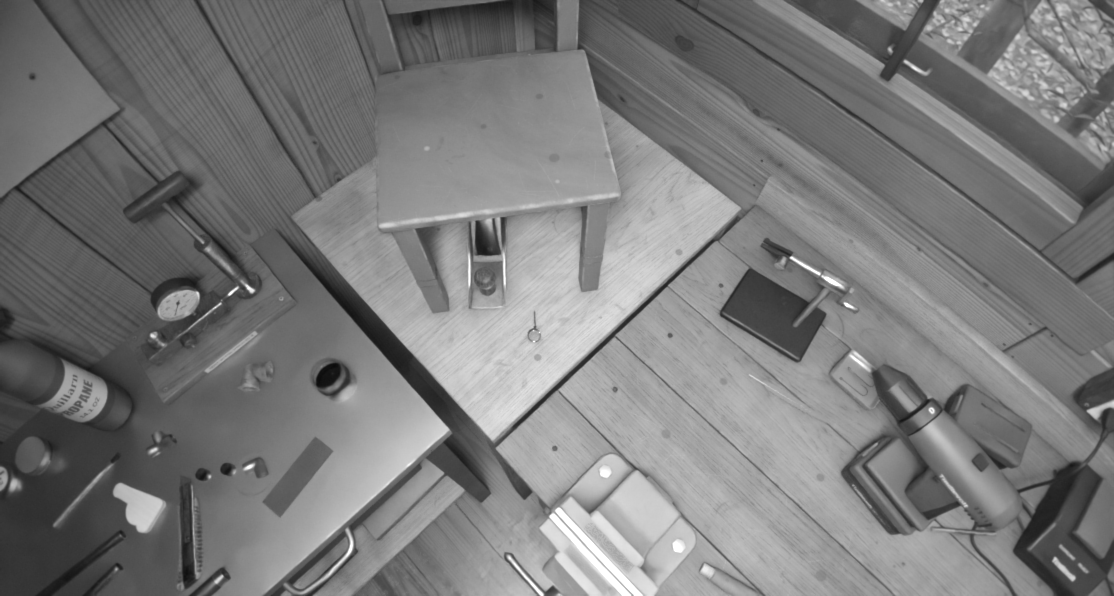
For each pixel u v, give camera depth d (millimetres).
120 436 859
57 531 792
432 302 911
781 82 789
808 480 798
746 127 923
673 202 1046
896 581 738
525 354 921
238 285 921
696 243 1009
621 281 977
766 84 812
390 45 760
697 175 1072
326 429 869
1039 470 796
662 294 923
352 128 1007
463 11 1006
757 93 835
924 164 708
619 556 643
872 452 758
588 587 629
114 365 910
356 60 913
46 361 705
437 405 1758
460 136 745
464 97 774
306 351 923
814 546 760
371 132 1047
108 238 788
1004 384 816
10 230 663
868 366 864
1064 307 663
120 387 876
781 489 795
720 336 892
